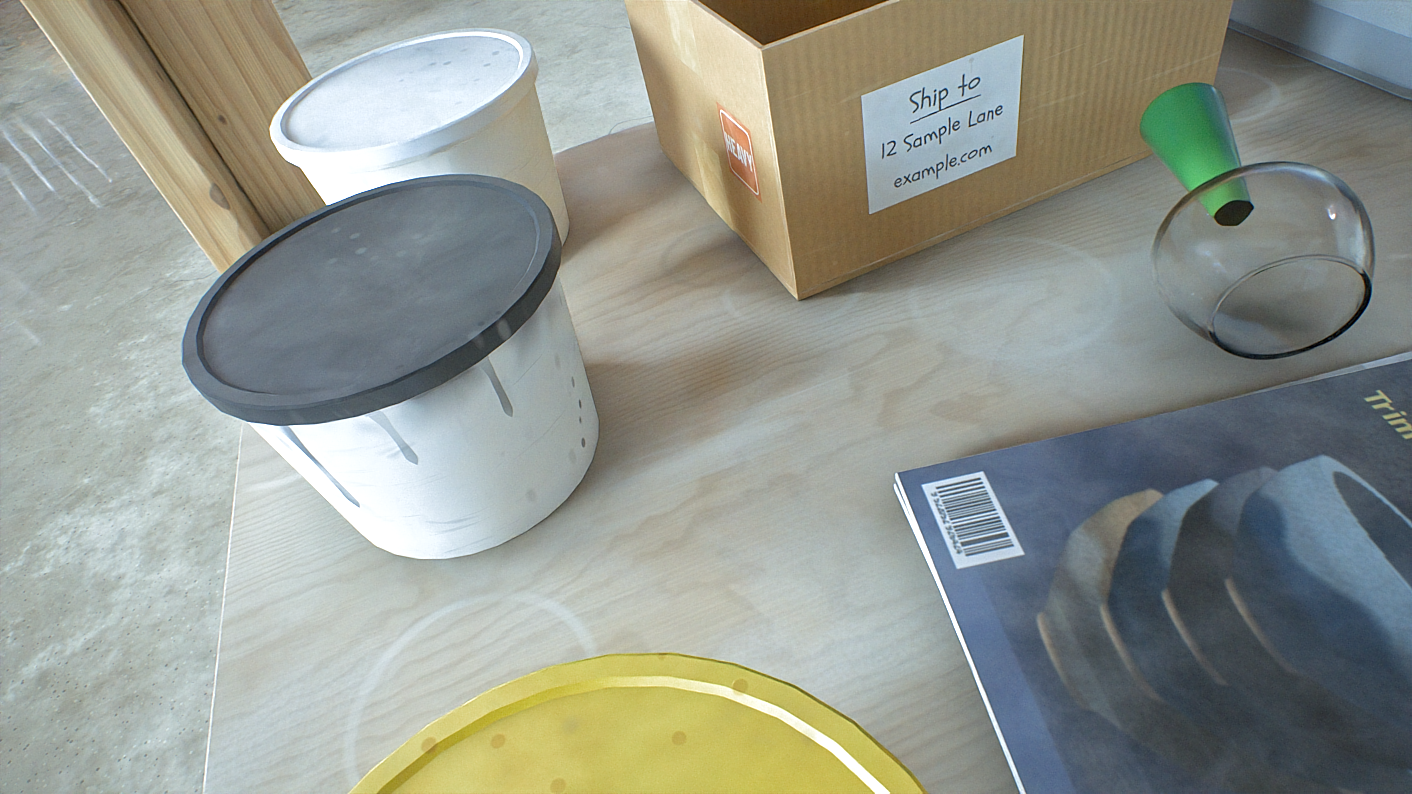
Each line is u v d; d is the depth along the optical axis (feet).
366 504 1.310
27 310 4.034
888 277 1.738
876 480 1.377
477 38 1.968
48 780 2.200
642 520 1.409
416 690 1.261
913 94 1.535
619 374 1.680
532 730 0.730
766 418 1.521
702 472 1.459
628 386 1.650
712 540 1.354
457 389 1.178
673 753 0.693
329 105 1.844
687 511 1.405
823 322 1.676
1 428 3.377
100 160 5.234
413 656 1.304
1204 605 1.062
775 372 1.601
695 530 1.374
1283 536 1.108
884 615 1.206
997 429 1.405
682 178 2.173
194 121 2.221
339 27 6.226
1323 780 0.904
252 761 1.229
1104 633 1.061
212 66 2.167
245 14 2.118
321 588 1.434
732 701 0.715
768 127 1.485
